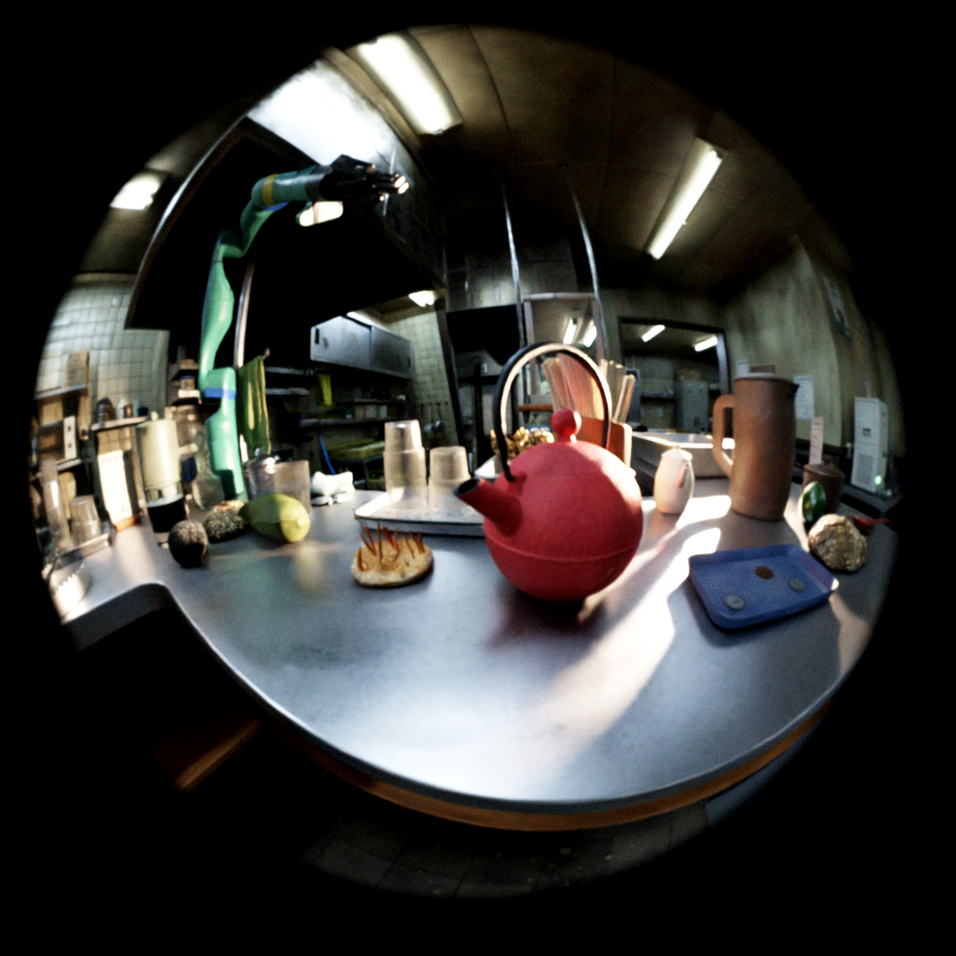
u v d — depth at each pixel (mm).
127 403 659
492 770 64
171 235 406
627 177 674
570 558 147
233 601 162
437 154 681
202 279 778
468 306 1541
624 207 935
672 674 93
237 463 540
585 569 147
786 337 805
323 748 77
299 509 288
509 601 195
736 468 278
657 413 4492
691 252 1135
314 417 1839
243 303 519
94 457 440
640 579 195
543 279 1390
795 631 59
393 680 119
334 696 100
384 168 505
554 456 174
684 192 582
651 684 92
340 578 227
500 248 1412
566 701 98
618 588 190
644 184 679
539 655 136
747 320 1218
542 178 841
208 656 249
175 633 200
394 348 2472
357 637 153
